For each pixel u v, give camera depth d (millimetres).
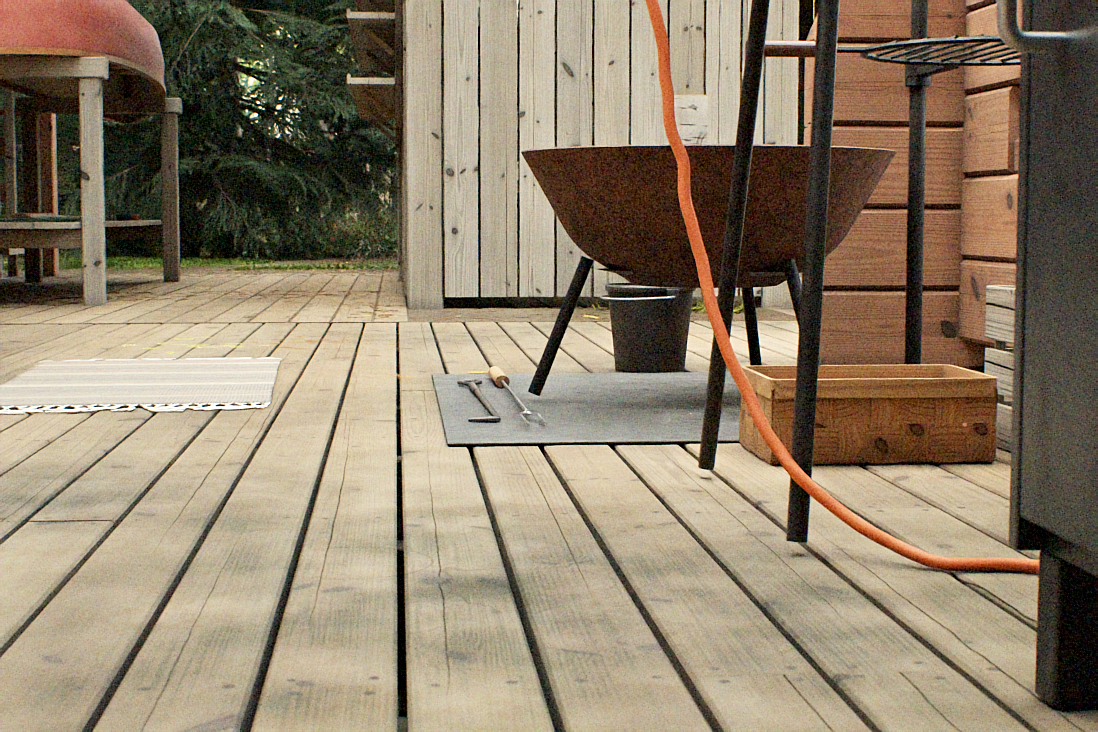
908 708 1084
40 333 4505
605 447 2305
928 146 3376
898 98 3362
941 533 1681
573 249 5703
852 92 3352
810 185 1593
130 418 2624
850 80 3350
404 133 5750
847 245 3379
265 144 11879
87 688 1126
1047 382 1031
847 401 2132
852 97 3353
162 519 1754
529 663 1196
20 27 5323
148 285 7527
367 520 1755
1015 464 1086
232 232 11500
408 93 5617
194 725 1045
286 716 1066
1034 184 1050
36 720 1054
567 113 5661
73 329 4663
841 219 2675
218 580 1461
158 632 1278
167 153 7838
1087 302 970
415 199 5650
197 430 2495
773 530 1702
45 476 2040
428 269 5675
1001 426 2283
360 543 1632
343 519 1761
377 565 1530
